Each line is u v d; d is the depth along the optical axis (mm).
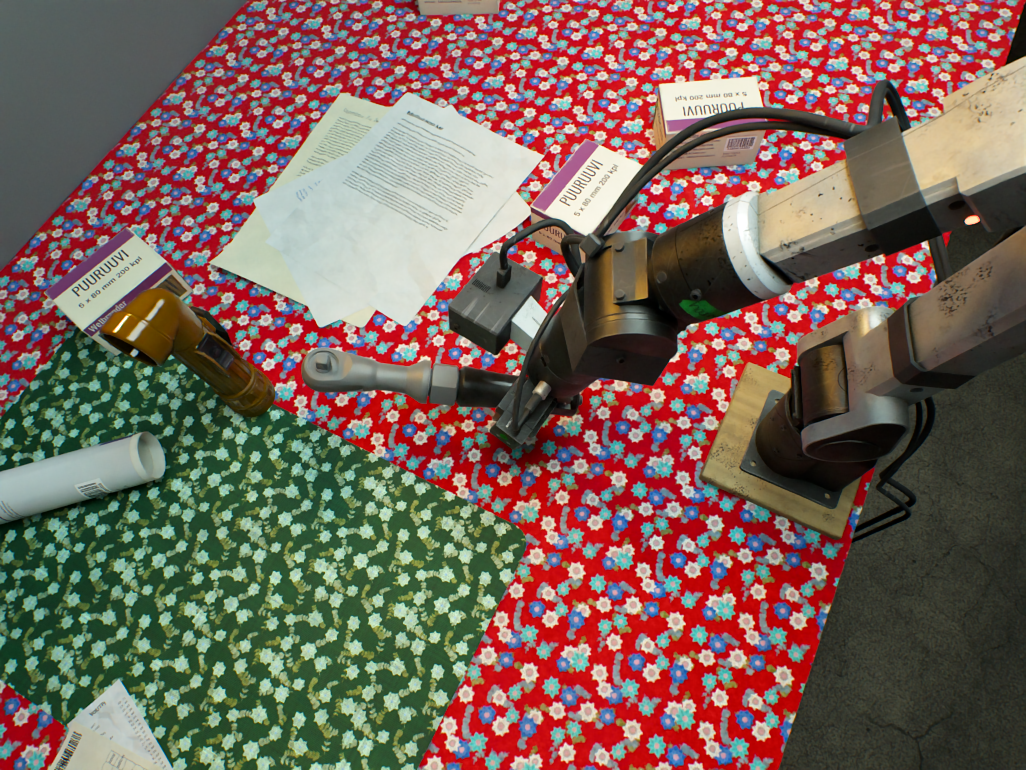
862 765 1197
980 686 1233
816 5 871
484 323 488
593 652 580
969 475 1387
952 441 1418
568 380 487
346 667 588
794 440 549
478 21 906
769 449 596
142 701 590
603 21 888
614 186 704
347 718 572
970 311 375
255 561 632
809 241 317
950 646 1263
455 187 792
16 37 710
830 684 1252
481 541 623
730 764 539
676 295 366
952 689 1234
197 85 897
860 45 837
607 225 403
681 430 654
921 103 793
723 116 360
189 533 648
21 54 721
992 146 262
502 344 508
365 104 859
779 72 829
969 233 1616
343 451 670
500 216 772
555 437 661
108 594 630
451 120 835
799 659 565
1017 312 346
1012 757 1185
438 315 726
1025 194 262
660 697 562
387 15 924
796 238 320
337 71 888
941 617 1284
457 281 742
